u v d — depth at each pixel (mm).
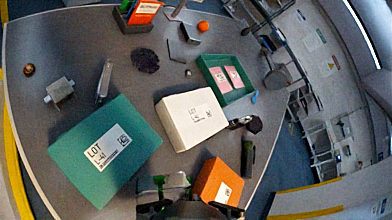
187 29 652
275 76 958
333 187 1253
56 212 179
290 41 3635
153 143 328
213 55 674
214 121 477
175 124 385
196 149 456
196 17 825
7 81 186
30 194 531
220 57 738
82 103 306
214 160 421
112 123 289
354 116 3019
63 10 335
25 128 199
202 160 452
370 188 774
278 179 2303
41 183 184
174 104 408
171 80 507
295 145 3429
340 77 3054
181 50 594
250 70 970
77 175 208
